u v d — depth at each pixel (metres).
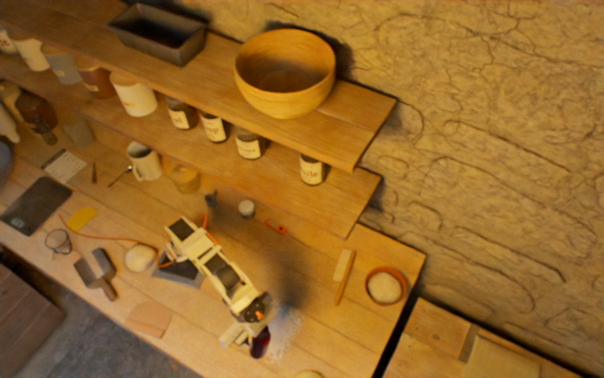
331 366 1.450
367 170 1.377
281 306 1.569
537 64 0.851
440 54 0.942
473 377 1.467
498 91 0.936
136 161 1.788
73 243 1.728
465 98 0.993
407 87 1.062
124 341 2.386
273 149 1.400
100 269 1.662
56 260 1.686
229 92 1.099
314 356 1.472
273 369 1.446
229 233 1.745
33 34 1.262
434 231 1.440
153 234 1.747
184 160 1.378
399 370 1.493
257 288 1.609
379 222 1.567
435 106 1.061
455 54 0.926
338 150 0.985
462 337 1.554
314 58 1.072
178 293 1.603
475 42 0.884
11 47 1.676
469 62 0.923
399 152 1.242
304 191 1.303
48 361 2.323
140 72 1.147
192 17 1.257
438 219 1.366
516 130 0.997
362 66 1.084
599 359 1.499
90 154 1.992
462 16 0.862
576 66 0.814
